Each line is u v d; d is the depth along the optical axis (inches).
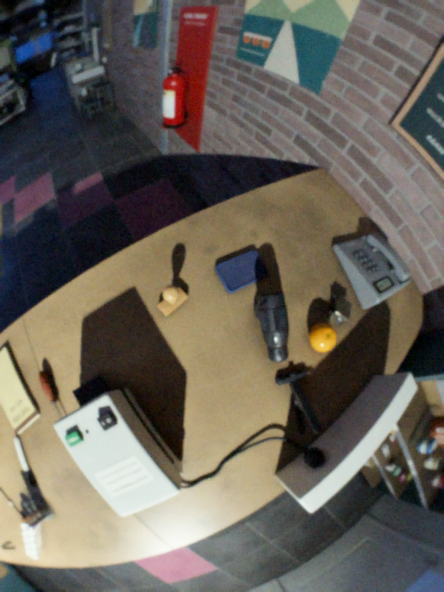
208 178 59.74
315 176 27.46
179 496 13.30
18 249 54.83
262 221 22.96
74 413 10.55
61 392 14.74
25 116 86.21
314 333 18.07
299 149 30.40
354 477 45.73
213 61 28.75
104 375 15.97
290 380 17.41
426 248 20.71
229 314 19.16
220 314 19.05
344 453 11.98
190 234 21.22
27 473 10.37
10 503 7.83
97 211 63.19
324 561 28.02
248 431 16.10
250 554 33.82
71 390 14.99
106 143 75.51
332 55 14.02
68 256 56.92
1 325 46.23
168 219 65.23
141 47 38.70
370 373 19.06
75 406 14.61
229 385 17.21
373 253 22.33
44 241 57.23
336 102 19.58
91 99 77.94
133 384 16.15
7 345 14.79
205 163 56.28
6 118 76.21
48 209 61.24
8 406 12.45
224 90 33.10
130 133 79.12
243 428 16.14
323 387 18.06
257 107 30.72
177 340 17.84
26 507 8.70
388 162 19.44
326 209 25.35
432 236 19.07
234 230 22.05
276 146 33.82
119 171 70.06
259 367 18.01
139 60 45.10
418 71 7.40
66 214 61.45
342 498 42.87
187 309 18.80
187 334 18.12
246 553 33.97
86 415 10.65
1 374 13.28
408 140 14.78
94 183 67.01
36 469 11.31
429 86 7.58
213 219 22.17
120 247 60.14
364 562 18.51
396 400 13.25
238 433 15.95
